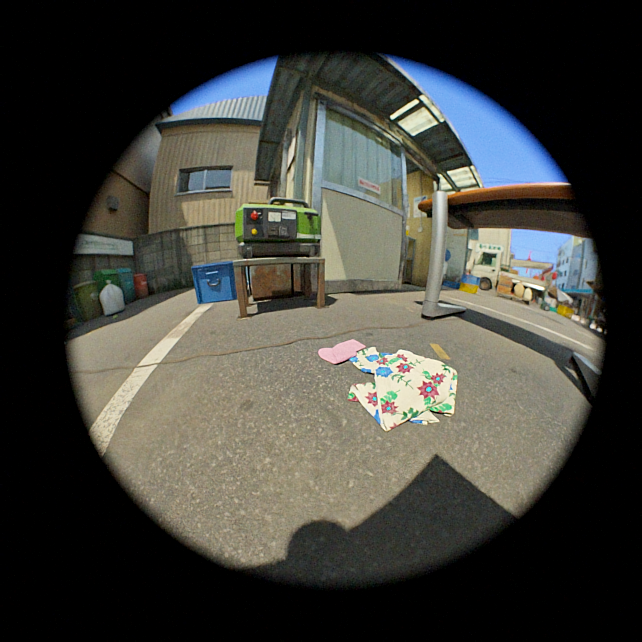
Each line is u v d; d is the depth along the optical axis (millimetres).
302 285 1208
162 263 1972
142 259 1644
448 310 783
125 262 1269
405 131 1036
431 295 698
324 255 1167
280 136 1262
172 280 2222
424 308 746
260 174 2196
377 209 1250
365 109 727
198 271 905
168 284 2192
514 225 448
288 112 834
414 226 2302
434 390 227
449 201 530
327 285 1263
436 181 1588
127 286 1184
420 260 2390
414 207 2169
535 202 198
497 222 519
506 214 398
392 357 365
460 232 2964
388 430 201
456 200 495
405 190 1316
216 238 2494
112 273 825
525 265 4967
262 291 1042
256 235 607
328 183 939
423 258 2327
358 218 1192
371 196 1157
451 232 3189
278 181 1482
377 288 1568
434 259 638
